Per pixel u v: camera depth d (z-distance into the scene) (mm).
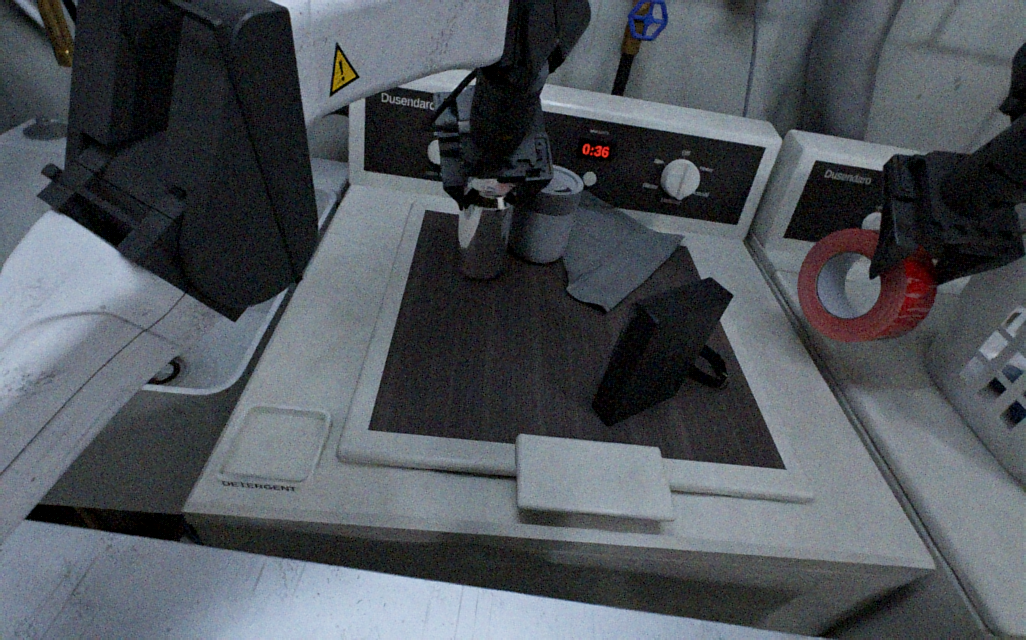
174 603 324
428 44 290
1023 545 508
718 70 902
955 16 845
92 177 211
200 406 565
